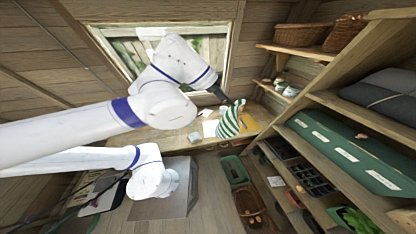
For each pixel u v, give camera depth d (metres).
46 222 0.937
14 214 0.823
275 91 0.784
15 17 0.455
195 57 0.255
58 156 0.340
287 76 0.858
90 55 0.619
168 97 0.172
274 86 0.850
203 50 1.334
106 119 0.167
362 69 0.362
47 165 0.321
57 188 1.090
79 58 0.620
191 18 0.548
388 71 0.328
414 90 0.287
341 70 0.343
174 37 0.219
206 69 0.280
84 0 0.433
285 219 0.945
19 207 0.852
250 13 0.609
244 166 1.313
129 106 0.177
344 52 0.291
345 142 0.398
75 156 0.370
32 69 0.617
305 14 0.610
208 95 1.054
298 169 0.661
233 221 1.003
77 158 0.373
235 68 0.898
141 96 0.190
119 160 0.481
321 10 0.574
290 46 0.567
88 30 0.520
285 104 0.895
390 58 0.344
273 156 0.772
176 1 0.487
